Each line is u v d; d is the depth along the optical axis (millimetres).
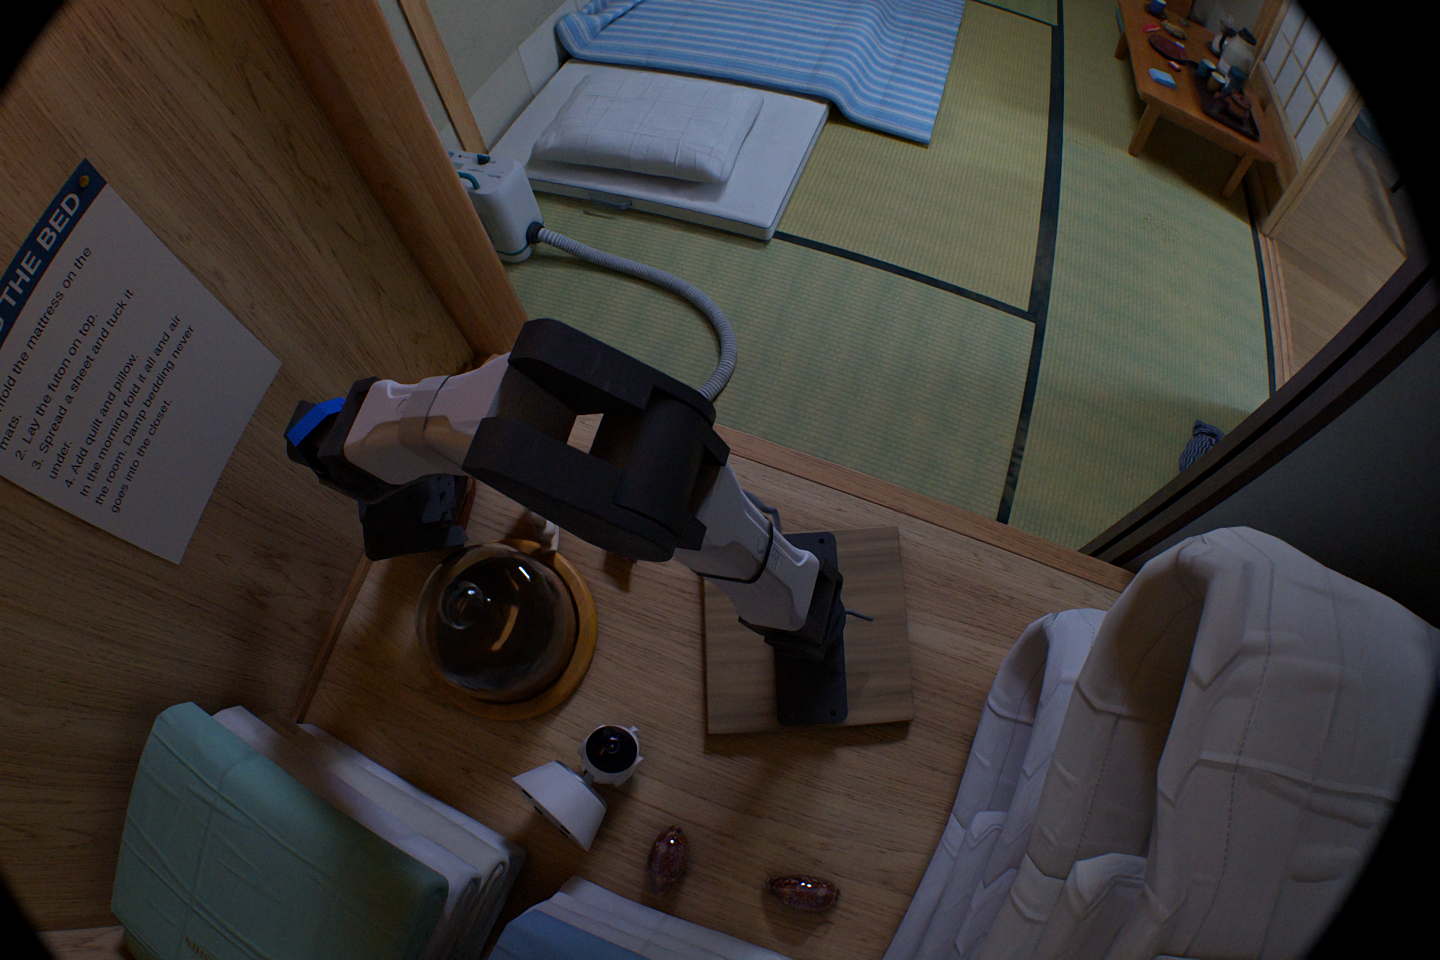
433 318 775
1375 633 224
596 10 2219
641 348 1783
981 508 1543
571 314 1846
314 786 511
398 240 662
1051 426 1596
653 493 369
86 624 410
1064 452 1568
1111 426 1577
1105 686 396
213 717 537
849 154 1978
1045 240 1802
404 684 745
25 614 344
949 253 1808
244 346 516
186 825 427
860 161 1963
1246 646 248
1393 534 396
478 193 1661
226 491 548
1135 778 358
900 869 622
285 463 617
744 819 661
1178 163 1901
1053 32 2218
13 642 333
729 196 1848
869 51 2029
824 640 630
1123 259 1759
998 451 1588
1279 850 197
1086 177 1888
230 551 572
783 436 1657
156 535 474
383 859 428
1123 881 280
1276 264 1710
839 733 683
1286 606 246
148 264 386
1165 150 1927
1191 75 1624
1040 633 578
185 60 333
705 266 1860
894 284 1784
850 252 1834
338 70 457
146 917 396
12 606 330
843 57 1958
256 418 560
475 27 1722
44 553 357
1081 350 1663
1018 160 1929
